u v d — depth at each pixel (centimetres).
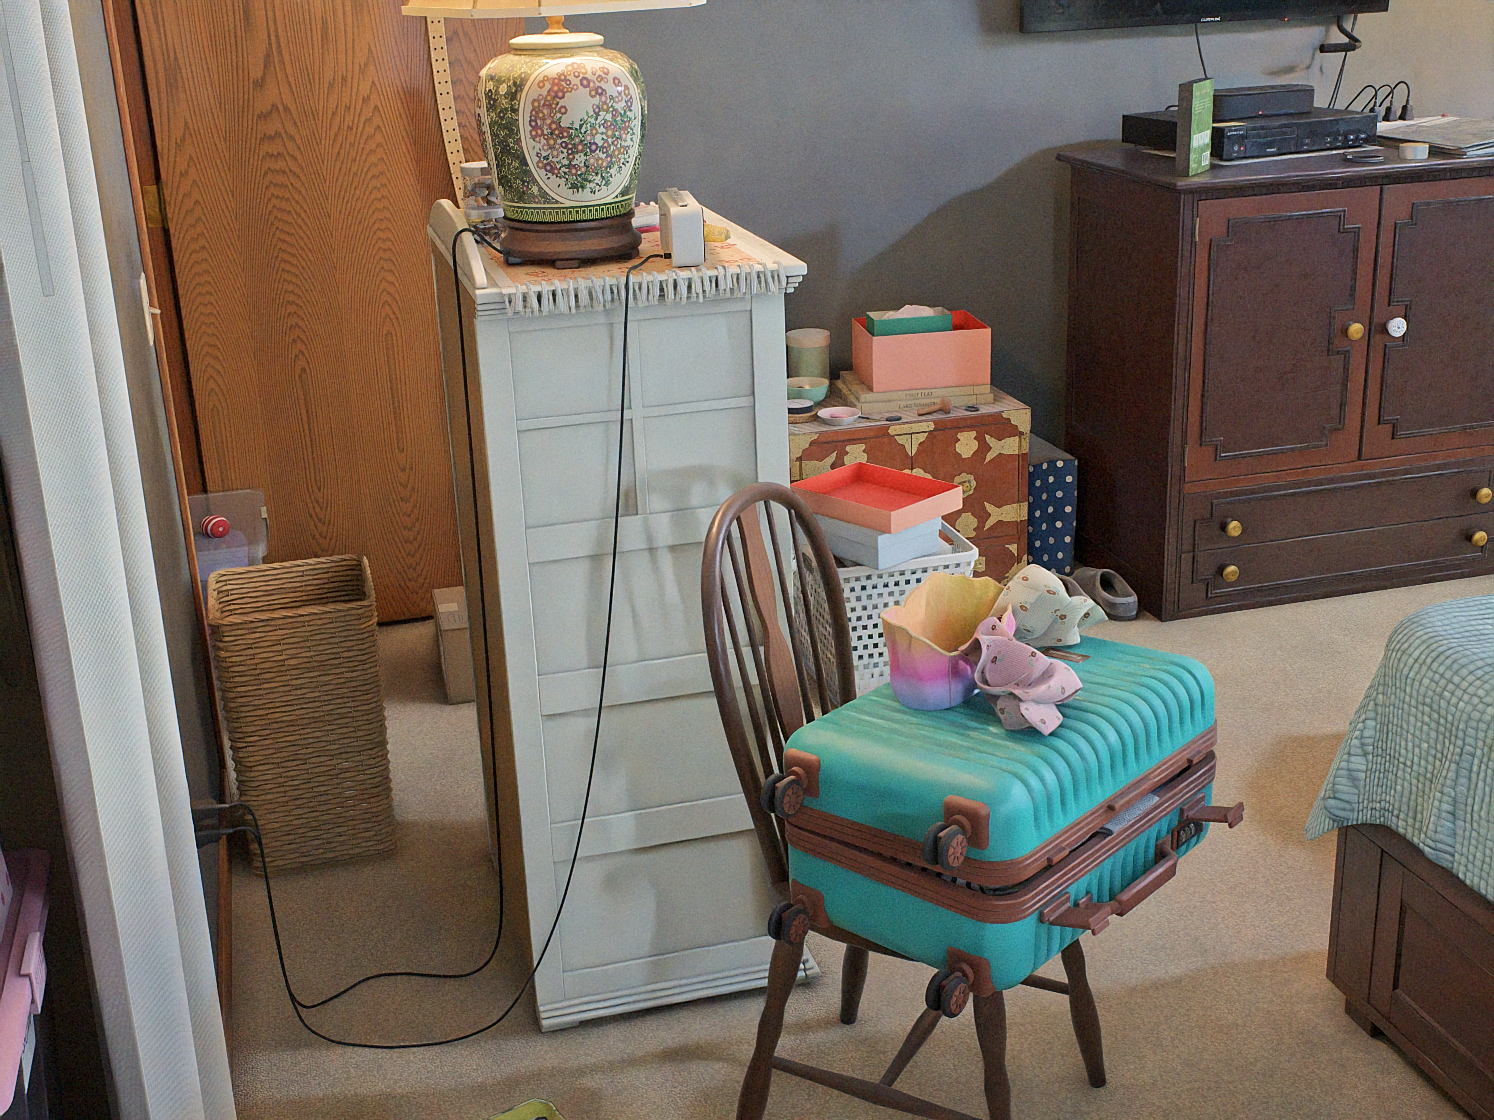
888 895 202.7
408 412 411.3
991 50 434.5
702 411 244.4
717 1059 259.8
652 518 246.7
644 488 245.3
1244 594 415.7
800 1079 254.6
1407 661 232.3
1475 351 411.2
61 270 171.1
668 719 258.0
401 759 358.5
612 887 264.4
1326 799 245.3
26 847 220.6
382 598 423.8
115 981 188.2
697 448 245.9
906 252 445.3
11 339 166.2
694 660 255.4
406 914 301.6
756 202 430.9
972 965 196.2
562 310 230.1
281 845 313.4
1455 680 223.8
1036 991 273.2
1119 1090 249.6
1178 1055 256.7
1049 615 224.5
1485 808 219.0
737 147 425.4
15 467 170.9
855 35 424.4
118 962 187.1
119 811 187.9
